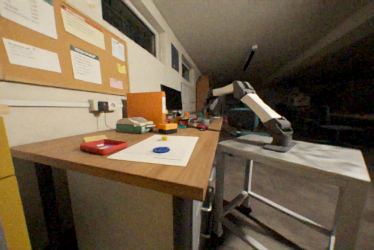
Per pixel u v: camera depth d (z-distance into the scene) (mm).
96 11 733
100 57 754
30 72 488
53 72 553
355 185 291
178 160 310
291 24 1607
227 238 677
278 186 1125
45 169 468
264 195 1010
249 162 783
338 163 364
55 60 556
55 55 556
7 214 245
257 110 590
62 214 617
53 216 496
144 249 435
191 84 2787
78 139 539
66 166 322
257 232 708
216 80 4757
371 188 1090
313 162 372
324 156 417
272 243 650
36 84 514
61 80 581
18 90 470
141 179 244
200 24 1598
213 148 406
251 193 801
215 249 624
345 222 308
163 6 1314
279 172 1371
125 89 951
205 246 638
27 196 503
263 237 681
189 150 385
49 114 556
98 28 734
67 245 629
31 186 512
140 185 247
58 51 566
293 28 1688
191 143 463
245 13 1417
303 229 724
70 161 313
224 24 1600
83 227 542
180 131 718
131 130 666
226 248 628
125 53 937
